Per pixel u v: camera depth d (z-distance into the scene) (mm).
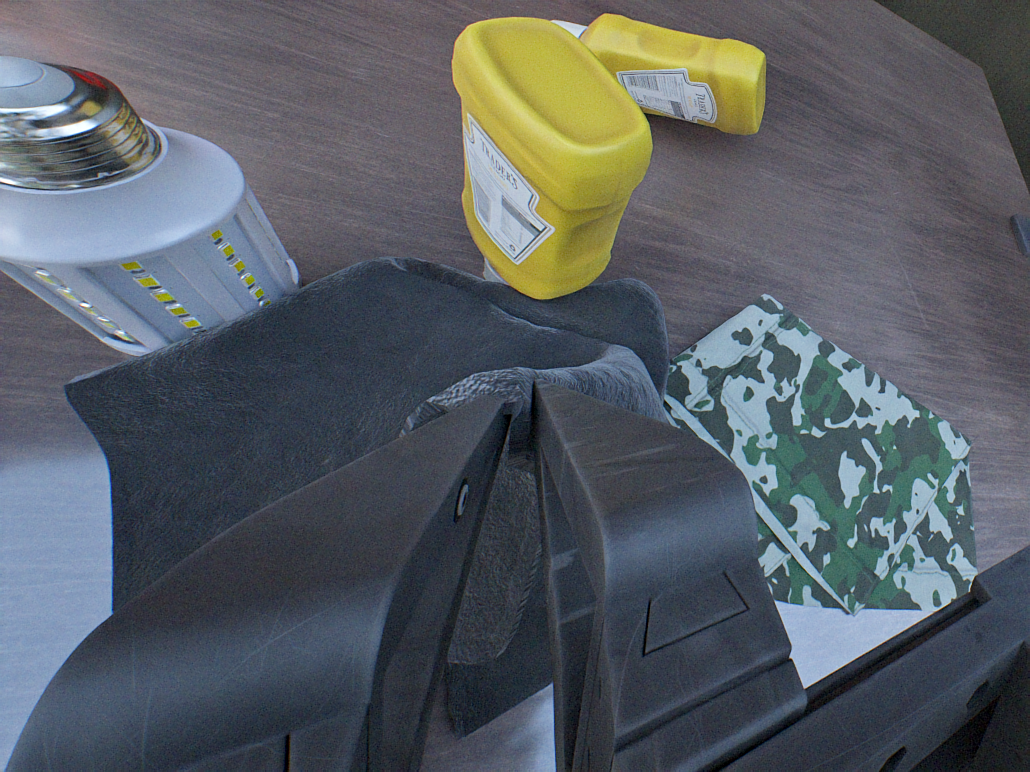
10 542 132
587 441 78
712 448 76
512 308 217
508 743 162
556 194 156
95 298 132
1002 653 61
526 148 147
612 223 201
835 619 240
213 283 150
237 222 150
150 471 150
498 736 162
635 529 57
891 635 250
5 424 141
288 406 170
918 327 392
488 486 91
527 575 106
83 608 133
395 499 58
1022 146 1185
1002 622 65
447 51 293
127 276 133
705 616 55
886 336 367
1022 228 572
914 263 436
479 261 239
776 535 238
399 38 280
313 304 175
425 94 271
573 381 128
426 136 258
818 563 245
